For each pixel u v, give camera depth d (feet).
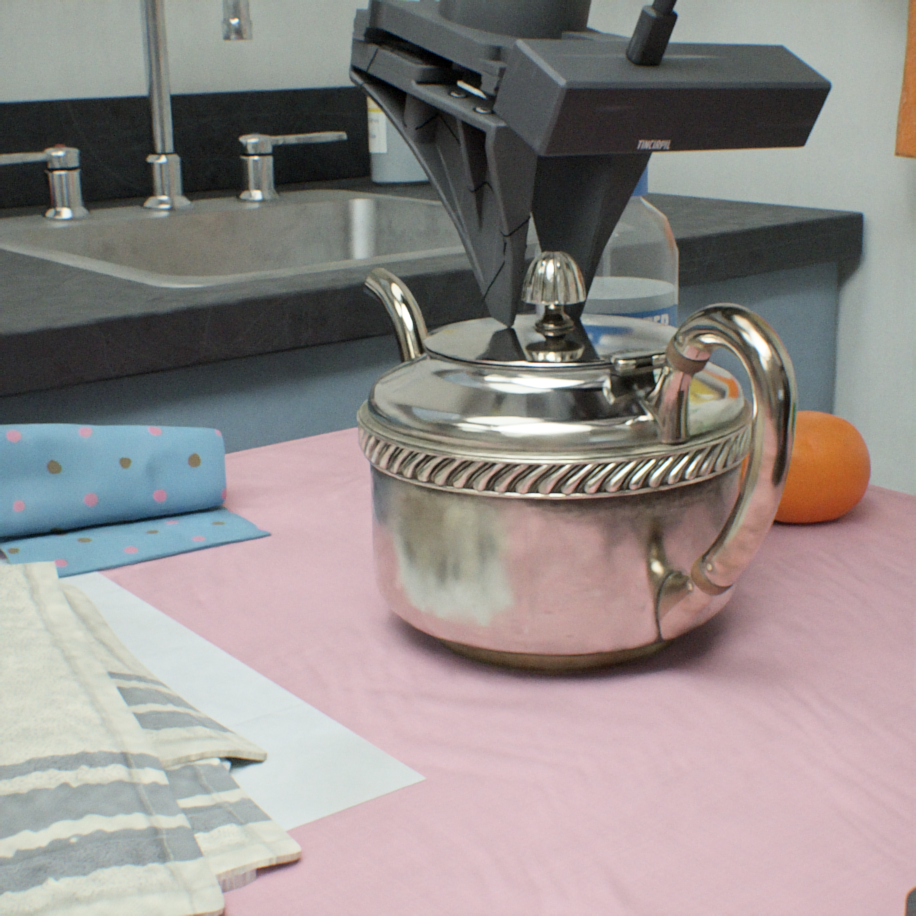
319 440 2.935
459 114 1.801
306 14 5.541
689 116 1.665
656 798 1.543
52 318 2.939
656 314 2.441
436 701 1.778
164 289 3.252
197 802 1.502
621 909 1.350
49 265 3.636
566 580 1.736
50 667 1.687
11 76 4.914
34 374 2.873
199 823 1.463
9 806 1.405
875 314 4.408
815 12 4.386
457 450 1.722
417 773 1.603
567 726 1.707
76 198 4.467
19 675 1.663
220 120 5.309
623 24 4.991
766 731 1.684
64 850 1.367
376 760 1.634
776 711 1.733
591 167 1.912
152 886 1.338
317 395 3.382
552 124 1.563
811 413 2.416
